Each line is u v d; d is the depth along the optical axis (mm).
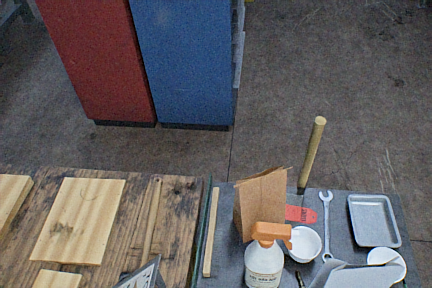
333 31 3092
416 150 2208
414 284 927
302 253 987
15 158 2325
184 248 1001
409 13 3218
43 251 999
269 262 820
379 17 3200
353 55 2859
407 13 3220
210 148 2299
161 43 1913
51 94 2726
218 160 2233
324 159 2198
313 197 1110
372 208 1071
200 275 969
